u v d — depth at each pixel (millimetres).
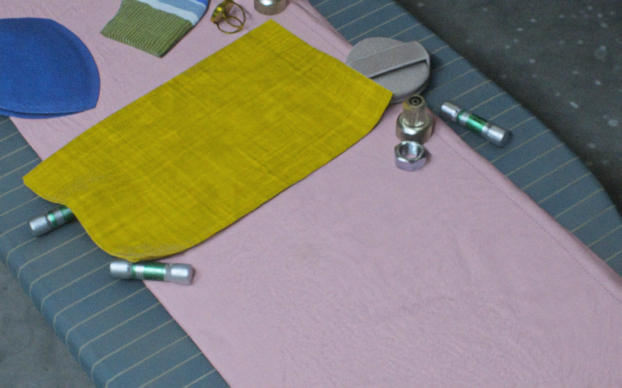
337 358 874
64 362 1962
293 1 1111
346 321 894
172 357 881
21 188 983
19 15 1107
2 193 980
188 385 866
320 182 977
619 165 2206
